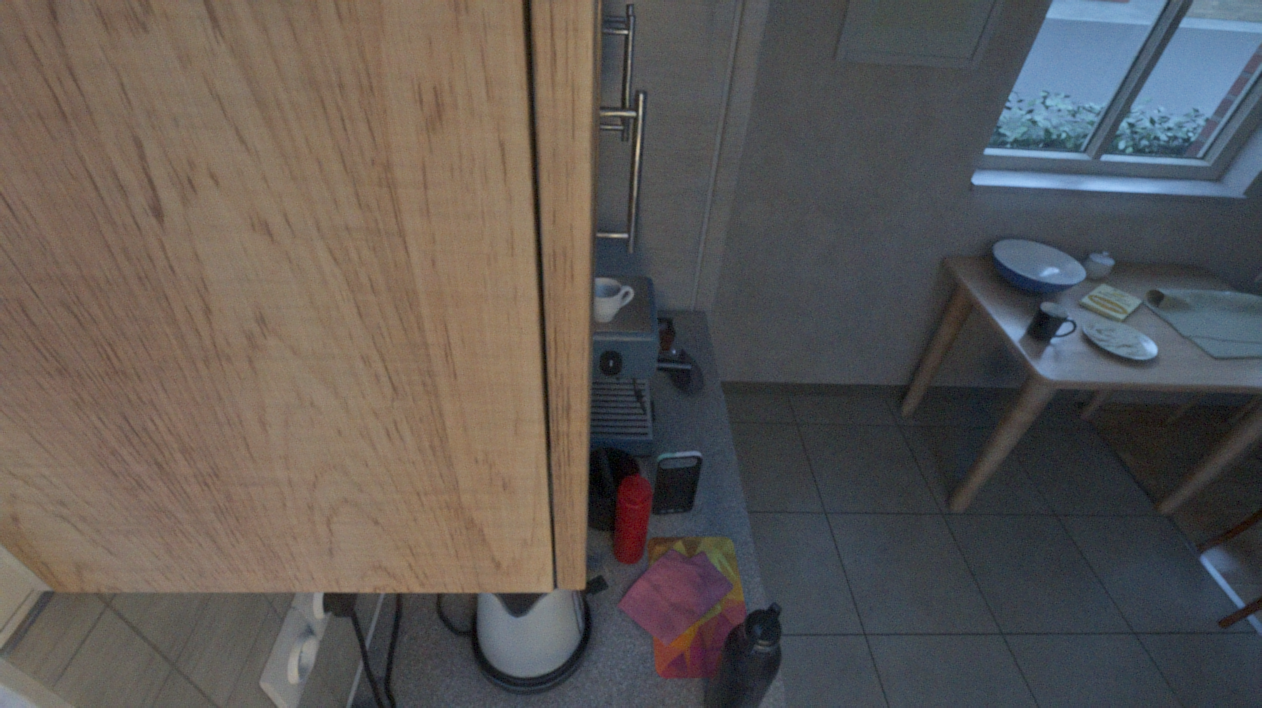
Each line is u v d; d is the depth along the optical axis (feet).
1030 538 7.111
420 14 0.540
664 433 4.030
